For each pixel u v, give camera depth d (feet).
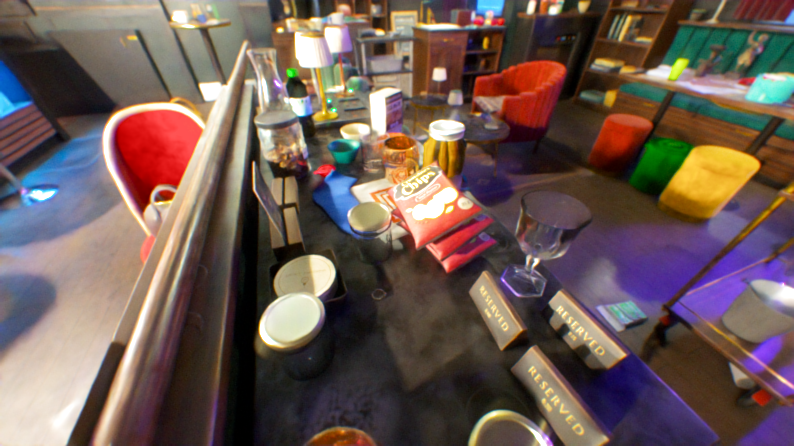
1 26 10.175
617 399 1.125
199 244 1.437
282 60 9.827
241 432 1.227
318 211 2.086
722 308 4.118
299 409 1.101
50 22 10.507
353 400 1.125
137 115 3.658
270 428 1.054
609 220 6.673
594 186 7.823
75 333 4.512
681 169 6.510
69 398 3.792
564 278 5.339
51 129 9.808
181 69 12.602
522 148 9.666
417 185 1.618
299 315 1.078
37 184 7.992
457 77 12.296
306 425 1.061
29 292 5.128
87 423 0.901
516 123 8.004
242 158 2.317
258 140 3.758
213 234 1.597
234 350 1.362
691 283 3.816
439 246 1.493
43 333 4.513
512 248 1.782
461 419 1.074
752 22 8.486
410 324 1.379
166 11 11.533
